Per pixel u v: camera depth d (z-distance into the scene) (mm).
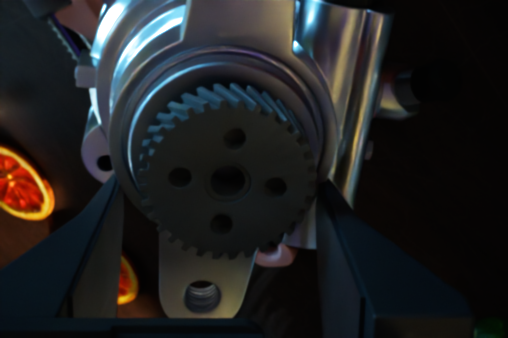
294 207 242
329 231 246
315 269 570
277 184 244
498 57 431
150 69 249
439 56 444
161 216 240
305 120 251
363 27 262
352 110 270
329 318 248
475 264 511
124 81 253
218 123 231
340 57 264
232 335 193
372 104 270
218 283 277
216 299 281
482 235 497
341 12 259
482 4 419
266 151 235
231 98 232
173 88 245
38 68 573
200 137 232
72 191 631
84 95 569
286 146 235
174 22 267
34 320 194
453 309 201
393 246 228
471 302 529
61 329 191
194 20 244
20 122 612
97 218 240
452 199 492
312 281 578
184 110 230
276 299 603
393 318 199
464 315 199
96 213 243
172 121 230
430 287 210
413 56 450
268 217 243
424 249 521
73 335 191
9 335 190
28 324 192
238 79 245
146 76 249
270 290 601
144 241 628
